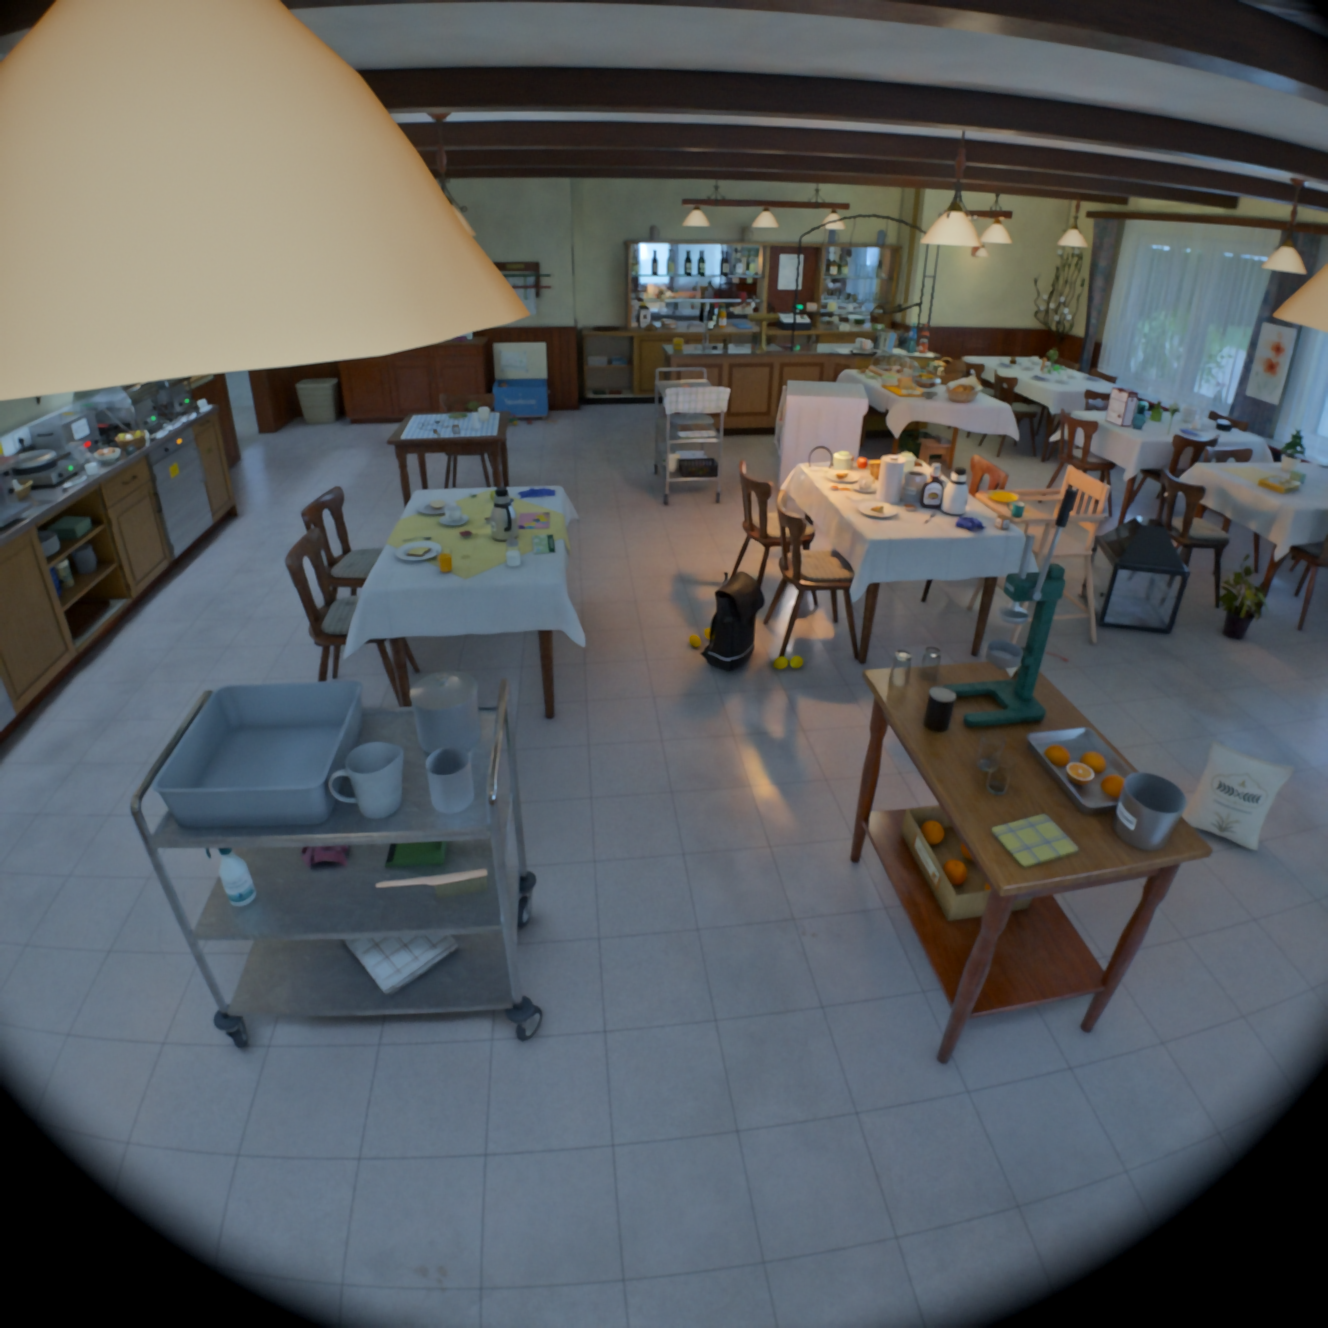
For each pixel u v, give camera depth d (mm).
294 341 235
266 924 1769
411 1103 1842
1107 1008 2071
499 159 5512
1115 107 2844
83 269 210
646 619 4300
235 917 1780
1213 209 6536
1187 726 3354
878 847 2448
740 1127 1809
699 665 3860
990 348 9323
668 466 5890
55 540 3590
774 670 3825
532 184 7993
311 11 1764
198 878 2506
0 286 204
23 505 3340
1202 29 1338
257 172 239
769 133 4219
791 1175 1691
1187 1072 1841
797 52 2333
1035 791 1872
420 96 2598
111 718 3328
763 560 4319
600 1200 1636
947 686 2263
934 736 2089
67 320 206
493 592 3059
